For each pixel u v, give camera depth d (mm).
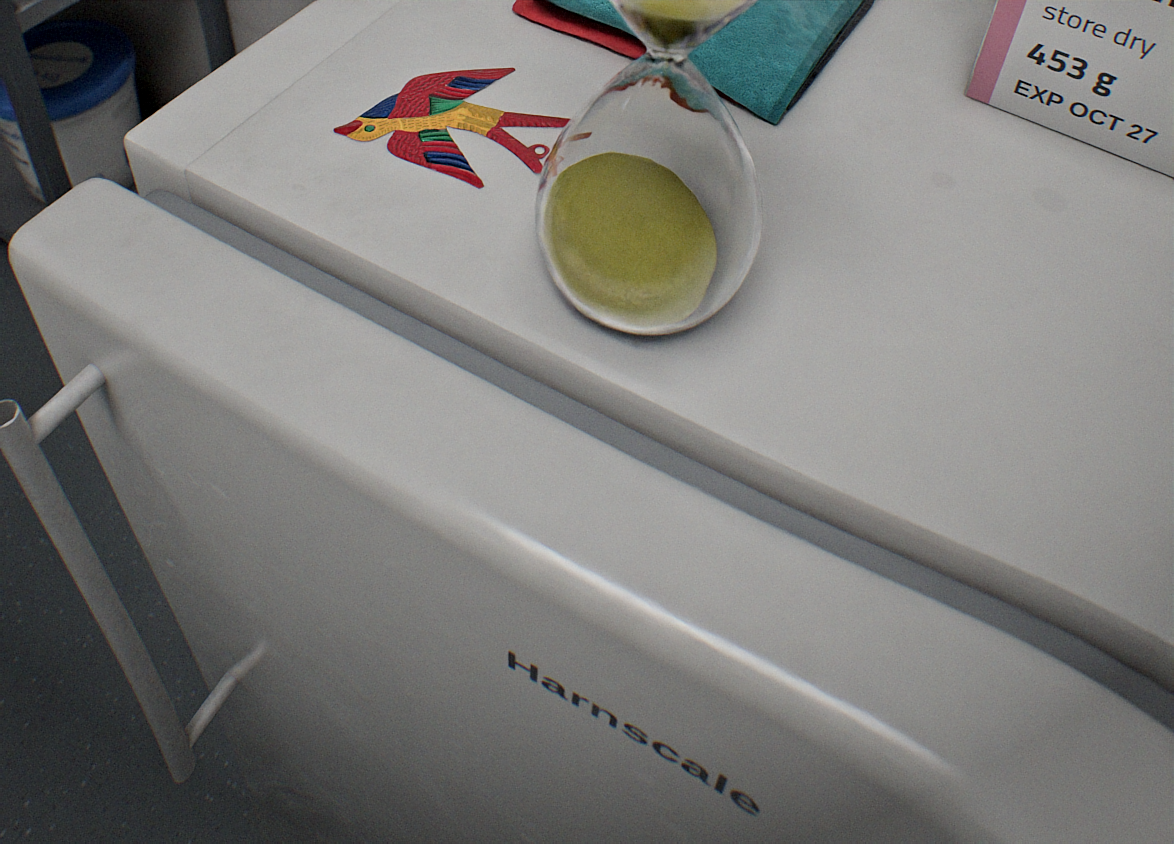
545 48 461
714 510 283
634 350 323
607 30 460
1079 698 242
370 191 378
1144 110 401
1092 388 317
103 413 386
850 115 432
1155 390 317
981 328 338
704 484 302
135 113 1309
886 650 249
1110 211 389
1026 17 414
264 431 307
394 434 297
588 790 337
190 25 1331
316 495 312
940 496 284
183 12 1323
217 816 860
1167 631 254
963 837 226
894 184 397
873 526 285
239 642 476
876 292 349
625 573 265
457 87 432
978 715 237
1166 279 359
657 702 271
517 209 374
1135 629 255
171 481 386
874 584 266
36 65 1246
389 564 313
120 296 335
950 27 495
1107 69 403
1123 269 363
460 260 351
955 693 241
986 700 240
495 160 396
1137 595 260
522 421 304
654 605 259
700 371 318
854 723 236
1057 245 372
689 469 306
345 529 315
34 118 1039
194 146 393
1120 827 226
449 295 339
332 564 340
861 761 234
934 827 229
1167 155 404
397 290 349
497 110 421
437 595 307
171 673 944
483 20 478
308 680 447
